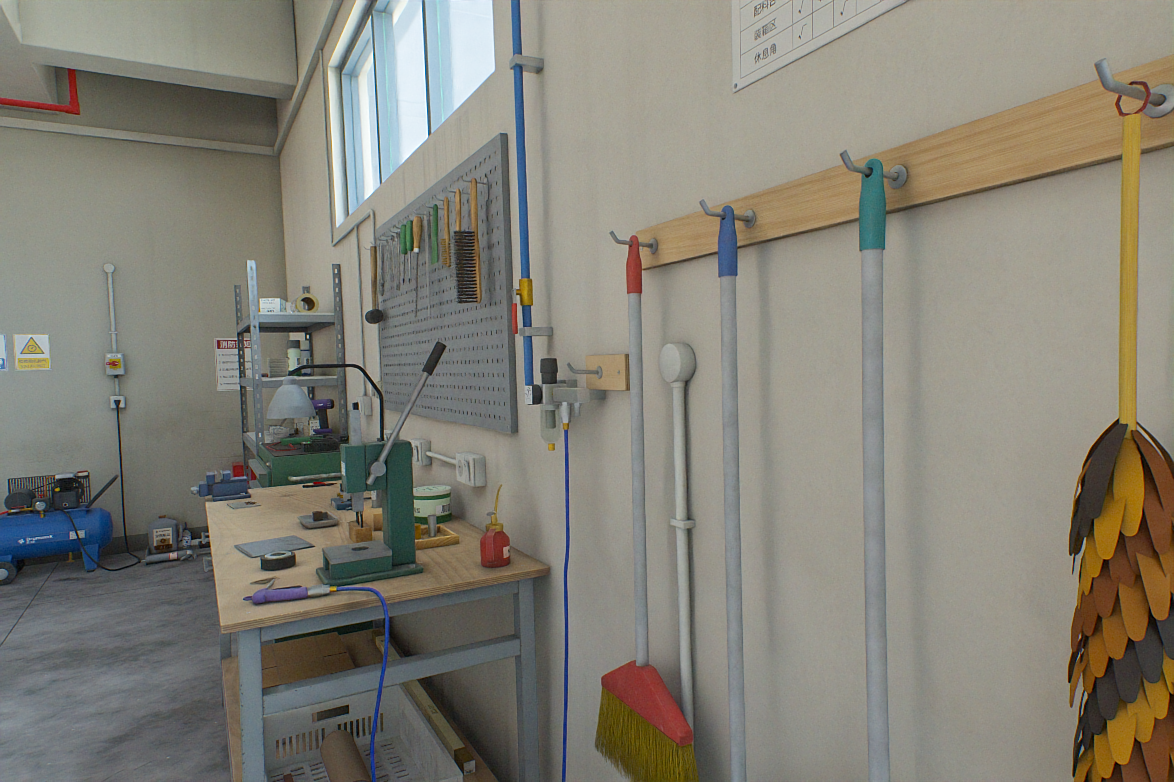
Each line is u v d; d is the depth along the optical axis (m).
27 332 5.431
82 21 4.447
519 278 1.882
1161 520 0.593
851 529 0.962
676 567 1.320
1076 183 0.707
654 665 1.401
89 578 5.059
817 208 0.964
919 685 0.885
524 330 1.698
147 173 5.741
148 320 5.763
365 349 3.580
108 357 5.580
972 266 0.800
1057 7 0.717
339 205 4.084
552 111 1.670
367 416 3.614
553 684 1.815
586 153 1.540
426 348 2.585
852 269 0.941
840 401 0.968
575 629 1.693
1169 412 0.650
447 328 2.363
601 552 1.565
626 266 1.286
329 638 3.075
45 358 5.479
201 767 2.595
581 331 1.598
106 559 5.558
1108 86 0.595
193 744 2.755
